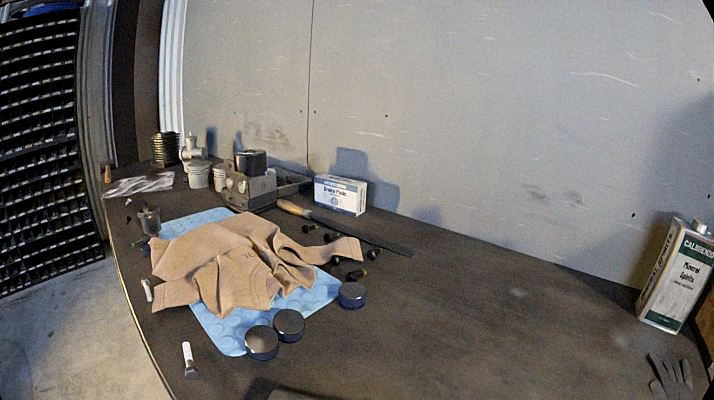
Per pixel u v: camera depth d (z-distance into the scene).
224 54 1.004
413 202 0.636
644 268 0.313
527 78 0.406
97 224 1.800
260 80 0.882
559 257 0.443
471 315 0.334
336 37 0.643
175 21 1.440
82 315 1.065
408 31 0.524
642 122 0.277
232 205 0.629
